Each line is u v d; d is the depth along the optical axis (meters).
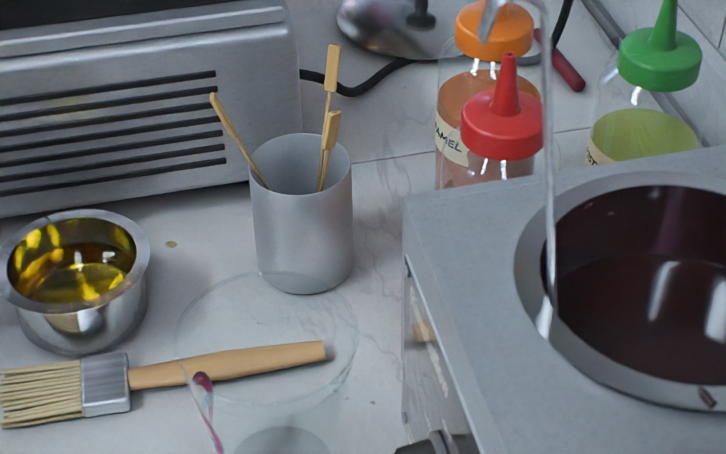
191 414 0.654
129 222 0.706
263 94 0.737
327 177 0.734
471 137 0.607
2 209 0.749
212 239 0.769
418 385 0.553
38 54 0.690
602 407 0.427
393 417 0.651
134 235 0.697
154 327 0.707
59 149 0.729
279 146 0.718
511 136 0.597
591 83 0.906
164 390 0.668
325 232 0.694
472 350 0.449
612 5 0.956
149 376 0.662
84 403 0.645
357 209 0.791
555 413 0.425
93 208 0.794
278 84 0.735
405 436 0.641
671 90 0.653
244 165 0.772
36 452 0.635
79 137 0.725
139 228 0.702
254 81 0.729
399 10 0.964
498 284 0.477
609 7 0.962
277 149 0.718
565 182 0.528
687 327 0.509
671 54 0.651
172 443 0.639
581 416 0.423
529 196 0.521
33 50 0.686
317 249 0.700
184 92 0.721
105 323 0.671
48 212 0.792
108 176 0.750
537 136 0.603
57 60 0.689
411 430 0.593
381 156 0.836
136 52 0.698
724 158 0.541
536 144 0.606
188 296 0.727
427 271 0.495
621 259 0.542
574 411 0.425
